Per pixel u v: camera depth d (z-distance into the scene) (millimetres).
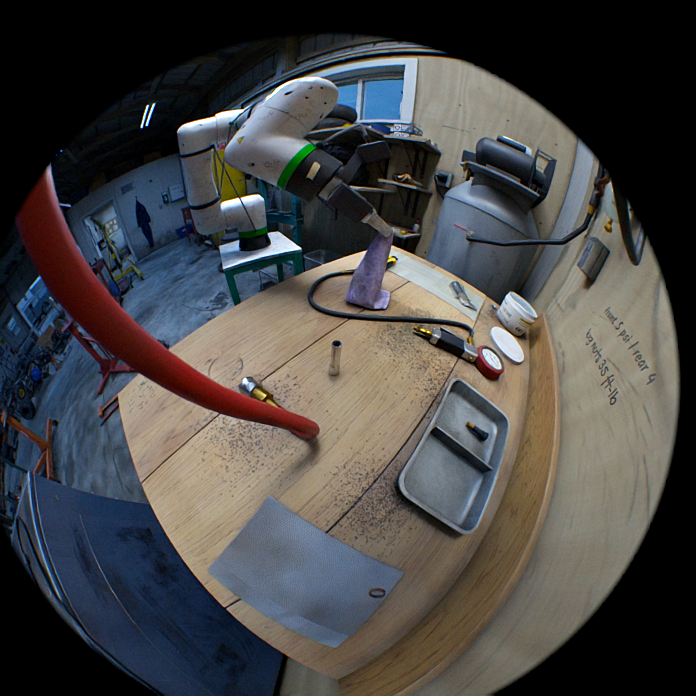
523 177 184
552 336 296
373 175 919
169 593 134
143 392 277
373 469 236
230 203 526
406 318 382
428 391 300
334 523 200
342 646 97
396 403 287
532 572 63
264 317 380
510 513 159
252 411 114
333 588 151
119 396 268
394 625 114
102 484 716
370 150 155
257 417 119
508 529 141
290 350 334
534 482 153
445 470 231
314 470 234
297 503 211
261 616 122
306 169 183
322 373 311
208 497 204
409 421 272
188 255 2599
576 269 191
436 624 91
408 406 285
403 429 266
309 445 251
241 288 1828
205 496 204
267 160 164
